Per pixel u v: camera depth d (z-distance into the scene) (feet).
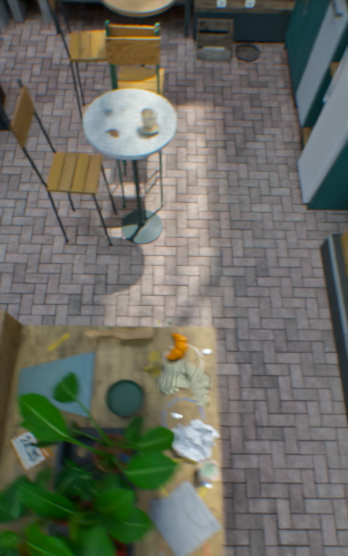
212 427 3.215
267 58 8.920
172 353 3.333
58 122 8.048
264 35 8.912
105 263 6.836
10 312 6.445
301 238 7.111
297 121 8.212
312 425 5.865
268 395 6.024
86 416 3.226
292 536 5.311
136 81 6.341
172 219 7.222
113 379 3.347
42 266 6.780
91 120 4.751
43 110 8.165
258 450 5.714
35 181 7.466
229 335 6.377
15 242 6.952
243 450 5.712
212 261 6.890
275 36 8.932
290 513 5.417
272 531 5.324
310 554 5.232
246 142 7.953
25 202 7.281
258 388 6.061
